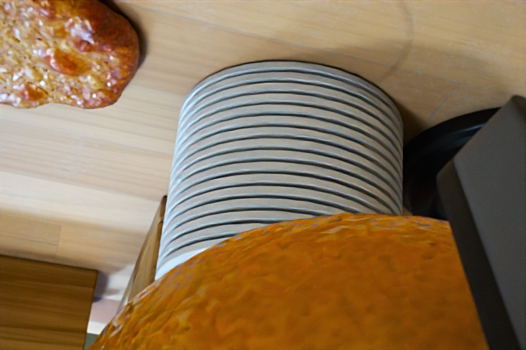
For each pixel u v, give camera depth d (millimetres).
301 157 278
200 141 294
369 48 287
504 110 53
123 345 75
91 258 455
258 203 270
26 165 375
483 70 292
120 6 280
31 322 448
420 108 314
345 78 296
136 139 349
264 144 280
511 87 299
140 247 438
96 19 273
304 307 65
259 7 274
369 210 280
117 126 342
